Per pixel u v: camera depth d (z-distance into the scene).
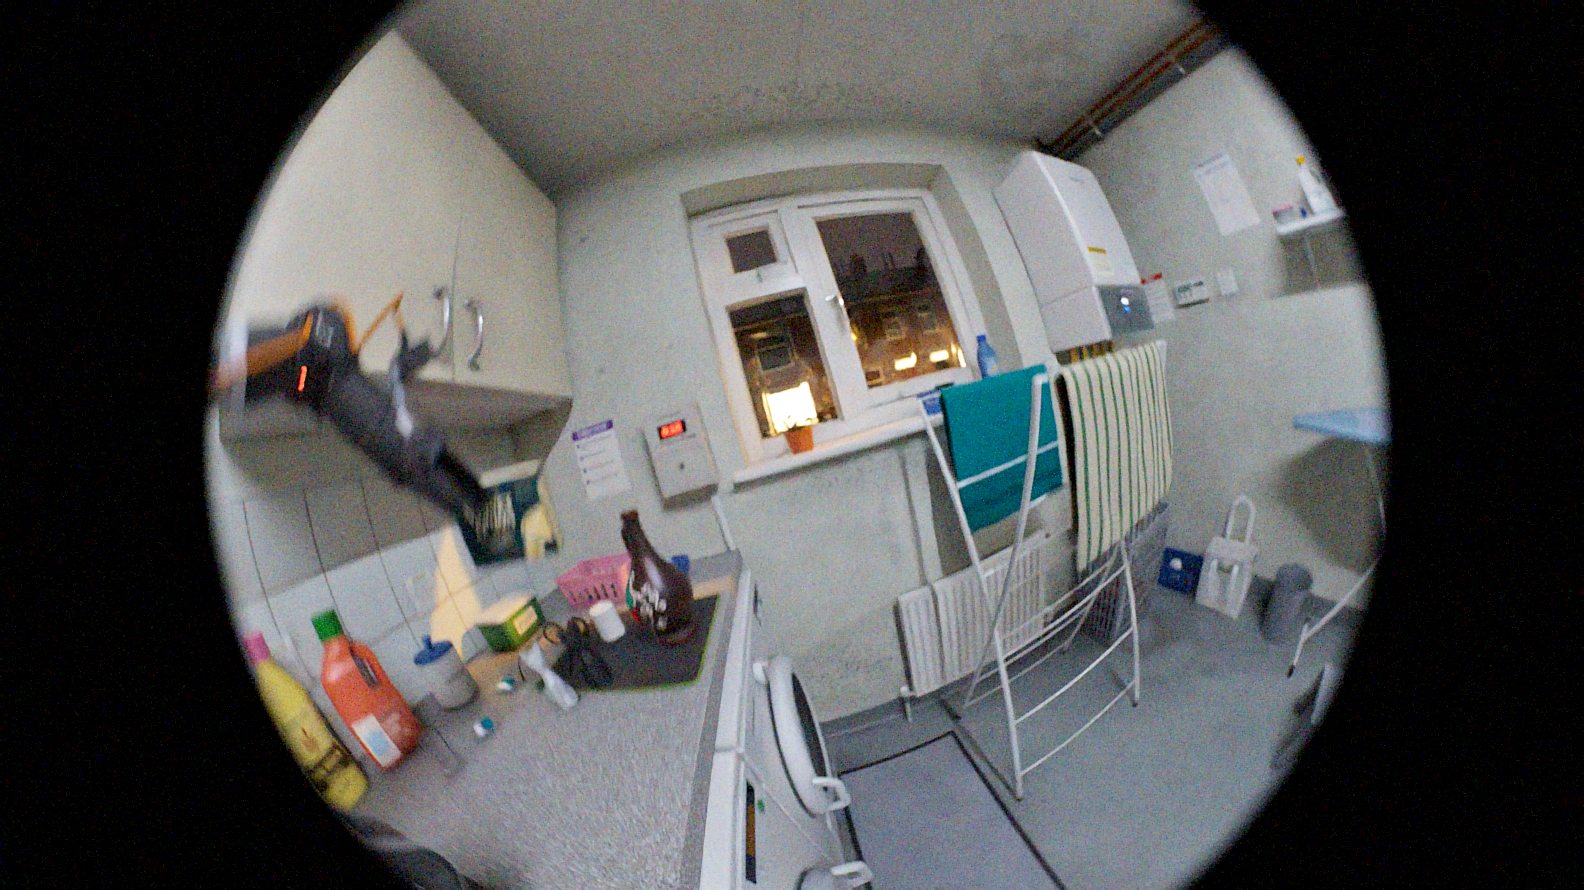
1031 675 0.917
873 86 0.726
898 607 0.981
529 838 0.086
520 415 0.756
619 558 0.816
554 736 0.252
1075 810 0.302
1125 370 0.400
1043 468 0.822
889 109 0.854
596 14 0.229
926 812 0.536
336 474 0.202
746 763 0.315
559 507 0.867
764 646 0.725
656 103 0.631
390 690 0.140
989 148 0.946
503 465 0.772
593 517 0.880
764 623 0.835
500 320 0.523
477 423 0.636
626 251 0.850
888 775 0.728
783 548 0.937
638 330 0.869
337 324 0.071
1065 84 0.521
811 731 0.741
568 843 0.100
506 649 0.462
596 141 0.685
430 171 0.221
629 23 0.301
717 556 0.895
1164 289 0.758
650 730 0.284
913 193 1.075
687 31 0.393
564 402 0.856
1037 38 0.344
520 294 0.602
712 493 0.887
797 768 0.439
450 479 0.186
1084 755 0.463
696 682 0.375
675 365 0.885
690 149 0.845
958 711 0.914
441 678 0.252
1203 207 0.384
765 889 0.134
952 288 1.128
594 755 0.232
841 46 0.536
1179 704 0.357
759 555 0.931
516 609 0.521
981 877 0.242
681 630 0.483
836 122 0.885
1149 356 0.420
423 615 0.337
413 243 0.241
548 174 0.715
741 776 0.273
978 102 0.769
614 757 0.234
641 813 0.160
